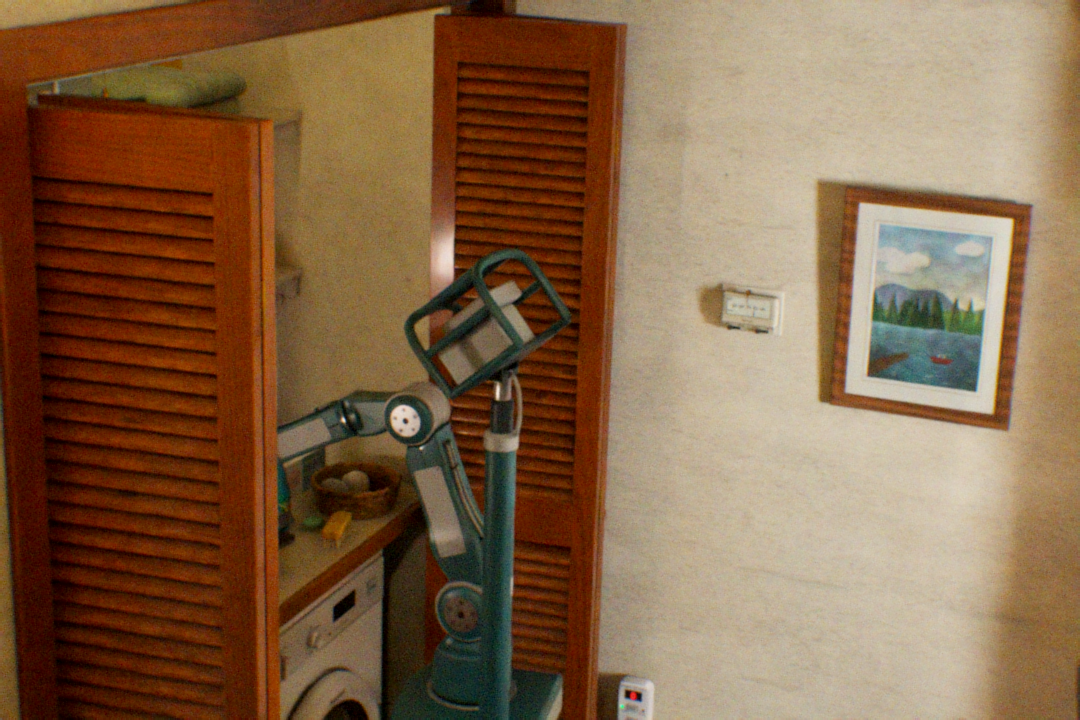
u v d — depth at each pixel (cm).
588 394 362.6
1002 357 347.2
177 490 237.3
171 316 230.6
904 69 342.1
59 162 228.5
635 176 368.6
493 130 354.4
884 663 375.3
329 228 399.6
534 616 381.0
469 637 317.4
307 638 357.4
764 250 362.1
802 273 360.3
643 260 372.7
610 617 397.7
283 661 344.8
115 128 224.9
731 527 380.7
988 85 336.9
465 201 360.2
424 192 388.2
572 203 352.9
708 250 366.7
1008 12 332.1
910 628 371.0
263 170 224.7
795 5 346.9
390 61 383.3
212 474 235.1
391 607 419.5
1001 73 335.4
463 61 351.1
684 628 391.3
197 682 246.1
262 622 240.6
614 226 355.9
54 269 235.0
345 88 389.1
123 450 239.3
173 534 239.2
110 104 233.5
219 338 228.8
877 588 371.6
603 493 372.7
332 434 319.9
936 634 369.2
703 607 388.2
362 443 410.9
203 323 229.2
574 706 383.0
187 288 229.6
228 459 233.3
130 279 231.9
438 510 315.2
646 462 384.5
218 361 229.8
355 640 379.9
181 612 242.5
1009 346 346.0
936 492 361.3
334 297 403.7
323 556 366.9
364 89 387.4
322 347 408.4
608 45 342.0
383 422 315.2
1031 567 357.8
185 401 233.8
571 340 361.9
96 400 236.9
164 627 244.2
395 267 395.7
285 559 364.8
